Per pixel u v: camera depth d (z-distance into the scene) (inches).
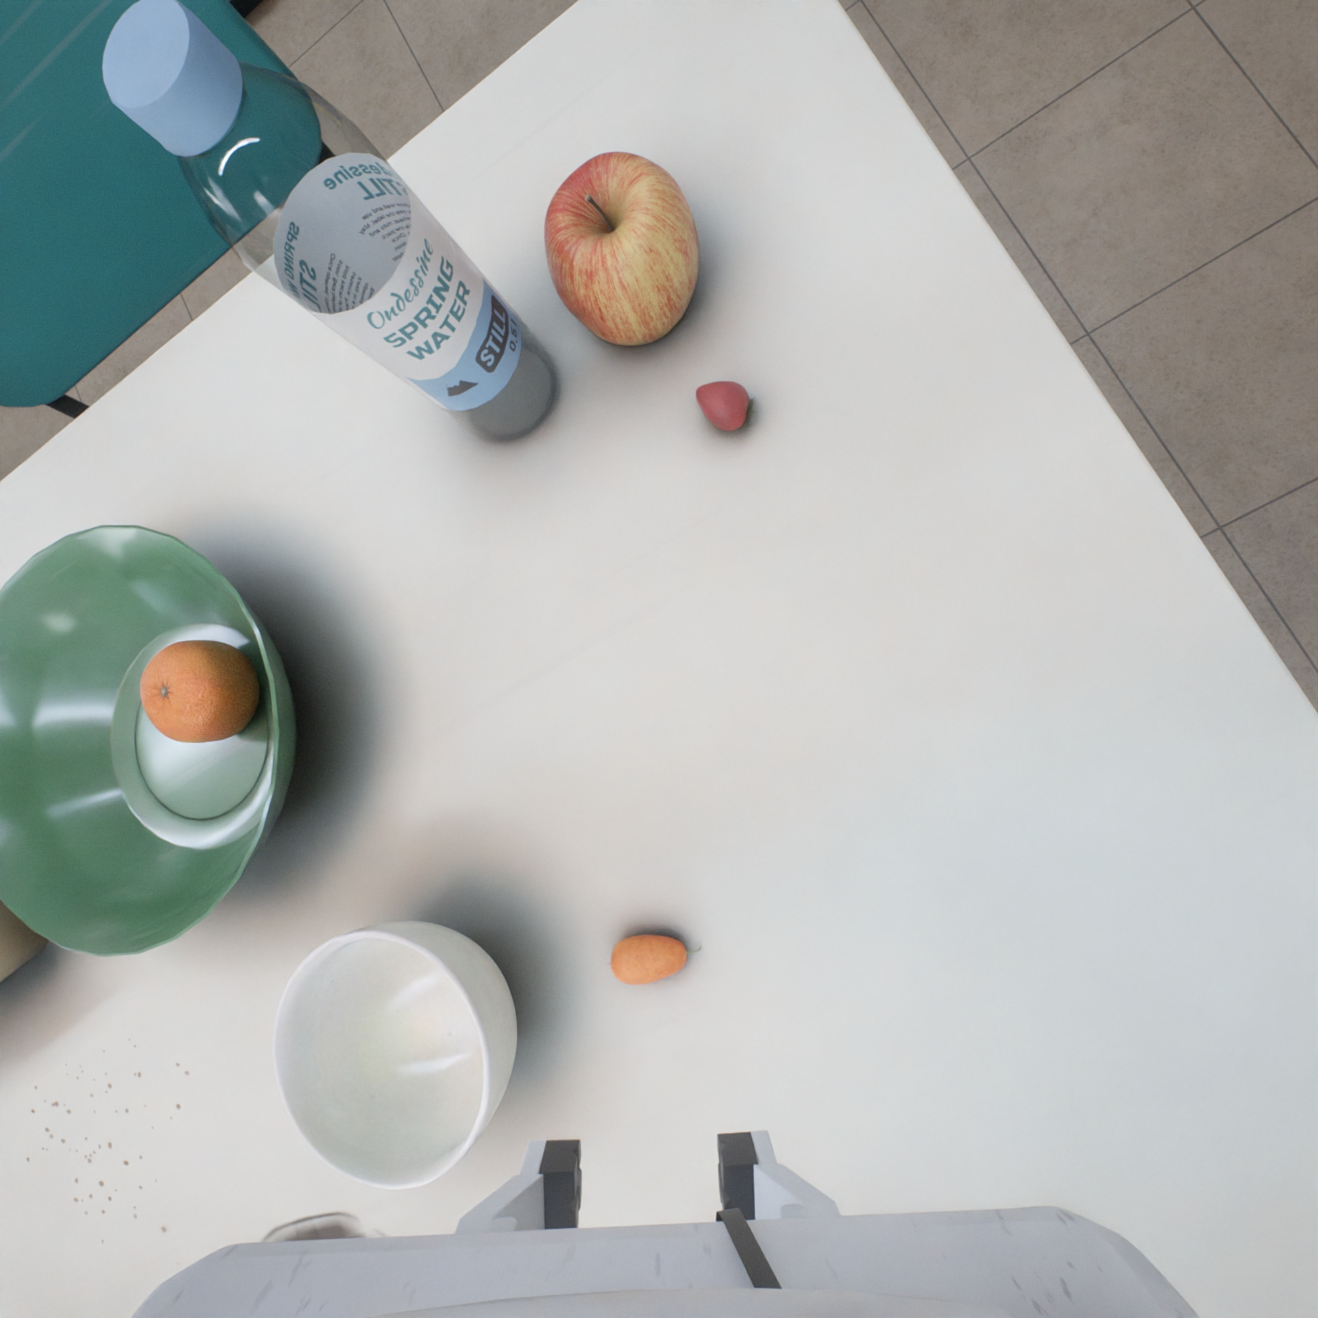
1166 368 38.45
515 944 15.54
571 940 15.19
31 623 16.85
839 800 13.79
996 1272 5.42
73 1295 18.61
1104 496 12.72
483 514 16.09
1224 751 12.11
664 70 15.26
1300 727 11.83
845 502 13.94
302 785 17.18
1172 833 12.27
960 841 13.18
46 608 16.81
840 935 13.70
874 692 13.68
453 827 16.04
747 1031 14.12
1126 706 12.52
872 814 13.62
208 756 17.49
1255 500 37.15
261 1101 17.21
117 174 20.30
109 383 59.29
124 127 19.47
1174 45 38.85
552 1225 7.25
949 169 13.63
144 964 18.33
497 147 16.30
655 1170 14.53
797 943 13.92
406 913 16.30
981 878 13.06
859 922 13.62
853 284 14.03
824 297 14.18
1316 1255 11.54
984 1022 12.97
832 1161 13.61
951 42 42.00
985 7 41.55
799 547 14.15
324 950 13.43
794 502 14.21
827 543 14.01
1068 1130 12.55
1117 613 12.61
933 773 13.34
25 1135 19.25
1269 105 37.55
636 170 12.53
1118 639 12.59
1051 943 12.72
